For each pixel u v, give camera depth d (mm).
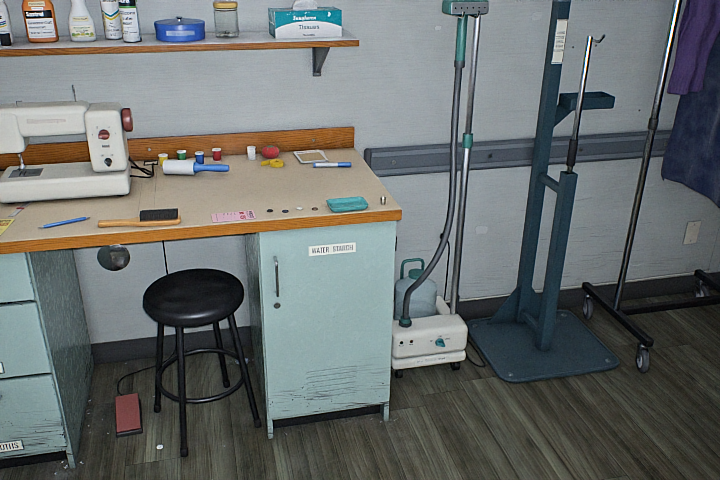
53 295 2186
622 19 2703
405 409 2566
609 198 3050
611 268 3222
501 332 3031
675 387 2706
